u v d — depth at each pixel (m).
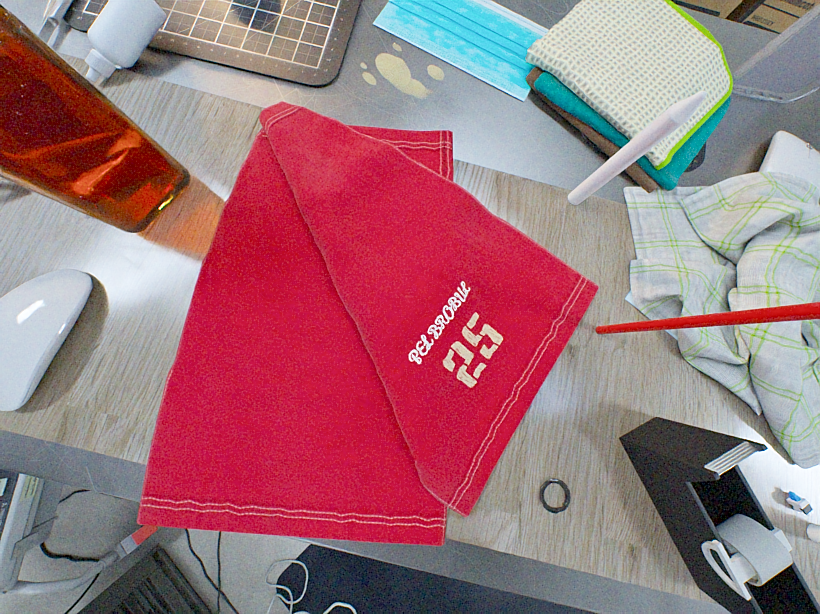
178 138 0.259
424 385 0.215
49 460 0.211
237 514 0.209
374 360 0.220
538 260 0.256
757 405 0.242
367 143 0.256
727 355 0.233
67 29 0.272
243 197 0.249
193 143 0.259
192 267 0.240
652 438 0.218
